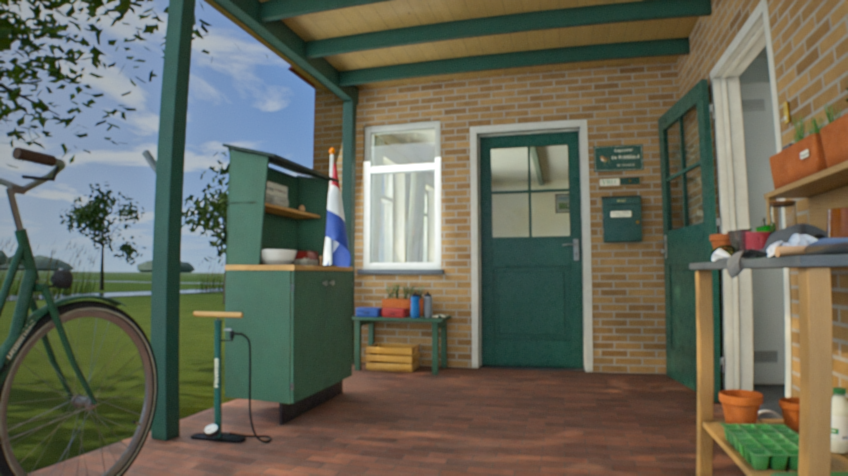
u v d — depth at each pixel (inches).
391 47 154.79
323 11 122.97
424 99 183.21
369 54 159.76
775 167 72.60
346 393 134.51
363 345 182.50
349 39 145.76
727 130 120.95
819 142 60.23
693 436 94.43
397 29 142.01
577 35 145.74
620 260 161.81
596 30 142.28
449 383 147.36
